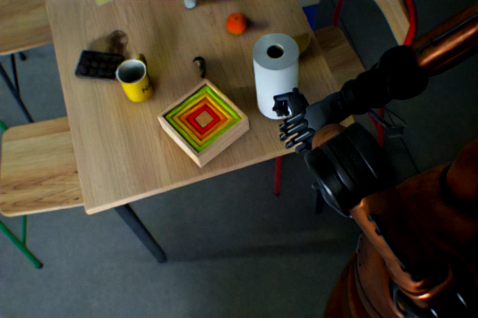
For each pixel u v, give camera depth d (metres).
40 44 2.044
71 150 1.824
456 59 0.861
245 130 1.462
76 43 1.658
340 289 1.735
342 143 0.706
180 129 1.427
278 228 2.113
